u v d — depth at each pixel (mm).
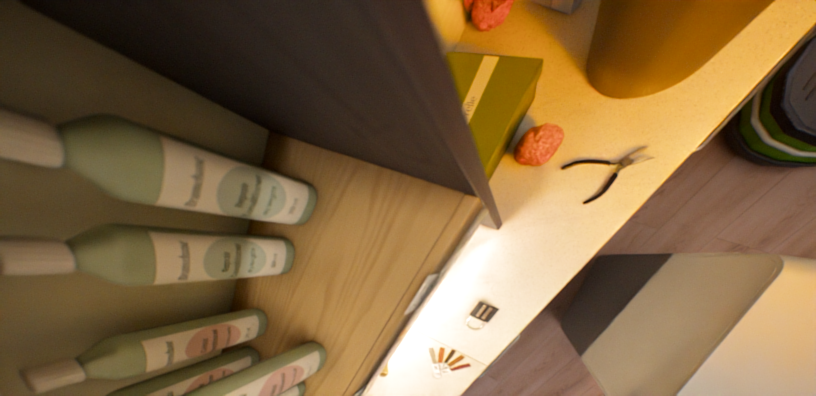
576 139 403
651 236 1051
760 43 312
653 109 362
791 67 658
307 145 257
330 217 270
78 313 238
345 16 54
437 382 633
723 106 337
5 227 175
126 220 224
